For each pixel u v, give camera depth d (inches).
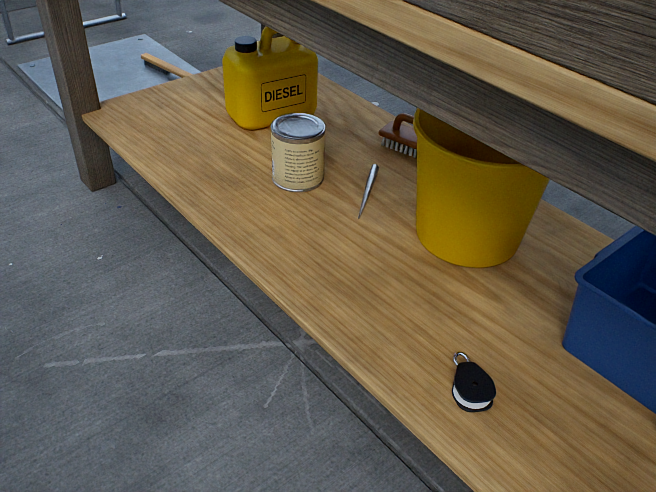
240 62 55.86
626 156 19.50
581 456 34.55
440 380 38.13
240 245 46.93
